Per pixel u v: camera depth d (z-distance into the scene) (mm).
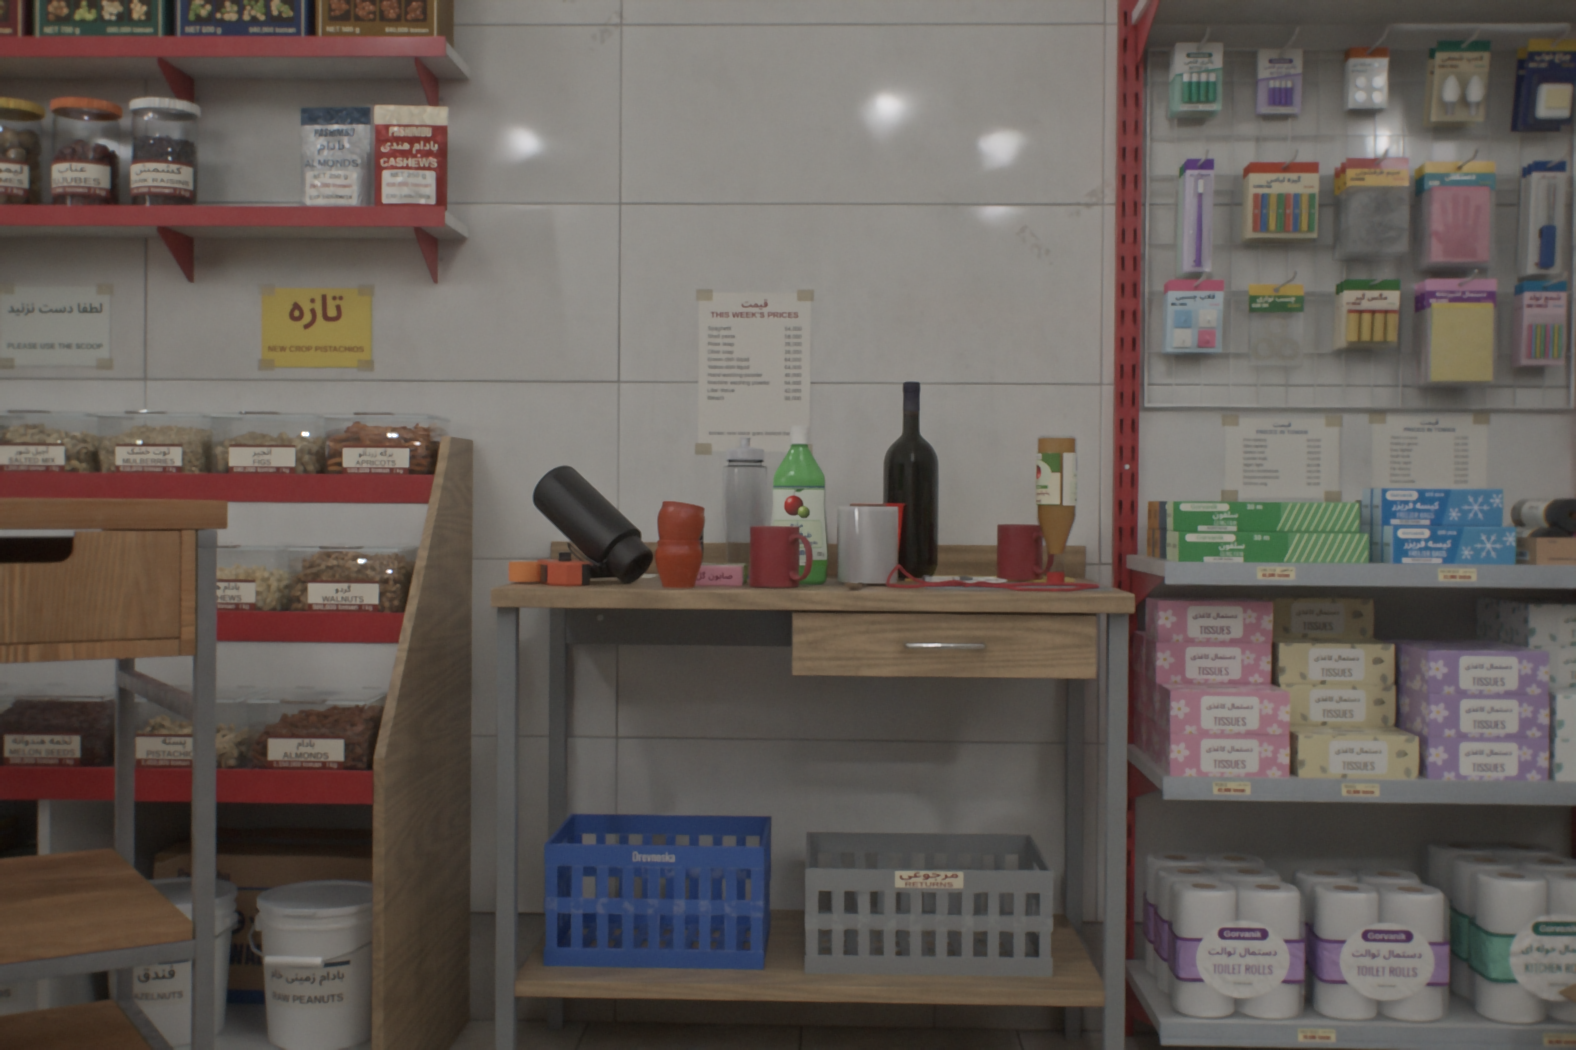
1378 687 2849
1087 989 2637
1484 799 2707
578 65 3154
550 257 3158
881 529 2750
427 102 3163
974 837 3000
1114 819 2617
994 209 3130
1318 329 3112
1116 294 3098
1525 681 2721
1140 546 3127
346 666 2771
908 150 3134
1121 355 3099
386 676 2769
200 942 2031
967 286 3133
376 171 3015
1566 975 2730
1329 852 3123
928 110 3132
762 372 3146
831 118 3138
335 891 2782
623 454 3158
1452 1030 2720
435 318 3167
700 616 3106
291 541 2968
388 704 2636
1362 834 3120
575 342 3159
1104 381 3126
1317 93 3107
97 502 1961
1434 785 2717
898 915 2709
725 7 3142
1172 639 2859
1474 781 2714
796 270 3143
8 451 2995
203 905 2032
